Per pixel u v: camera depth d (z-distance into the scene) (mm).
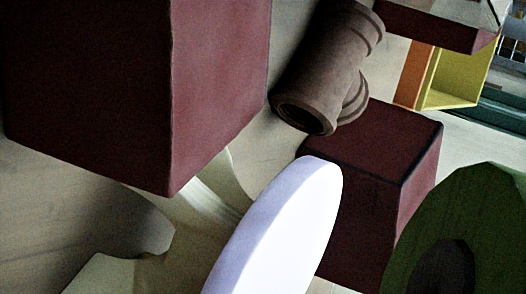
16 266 319
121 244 374
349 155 495
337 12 452
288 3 432
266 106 448
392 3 520
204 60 263
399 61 596
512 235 52
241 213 348
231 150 432
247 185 460
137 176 273
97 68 261
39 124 281
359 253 518
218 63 270
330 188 373
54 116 277
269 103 450
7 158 296
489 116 2779
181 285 348
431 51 1525
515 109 3419
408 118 515
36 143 285
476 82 1904
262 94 302
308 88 439
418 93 1537
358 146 500
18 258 319
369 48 457
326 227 384
